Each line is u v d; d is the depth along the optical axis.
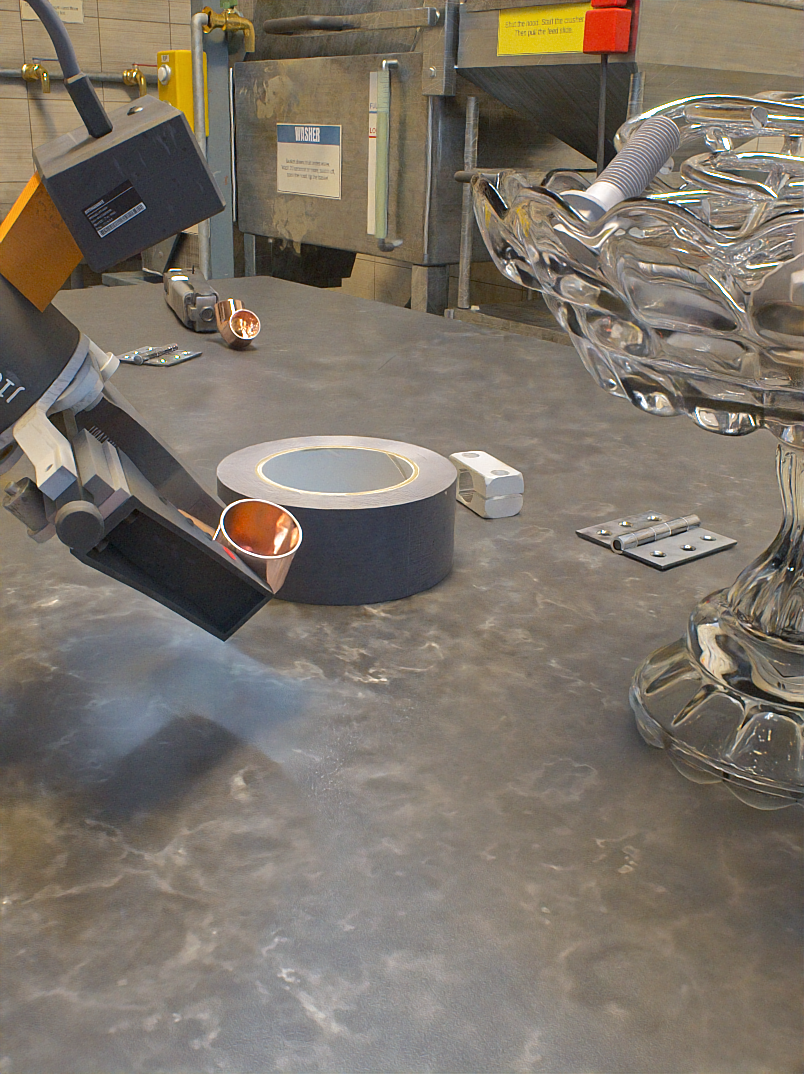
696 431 0.806
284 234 1.909
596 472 0.703
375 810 0.350
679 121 1.399
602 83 1.253
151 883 0.314
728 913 0.308
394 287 2.922
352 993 0.276
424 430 0.788
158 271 2.446
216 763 0.374
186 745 0.384
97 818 0.342
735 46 1.328
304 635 0.469
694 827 0.346
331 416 0.819
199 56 1.856
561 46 1.313
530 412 0.847
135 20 2.765
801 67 1.418
